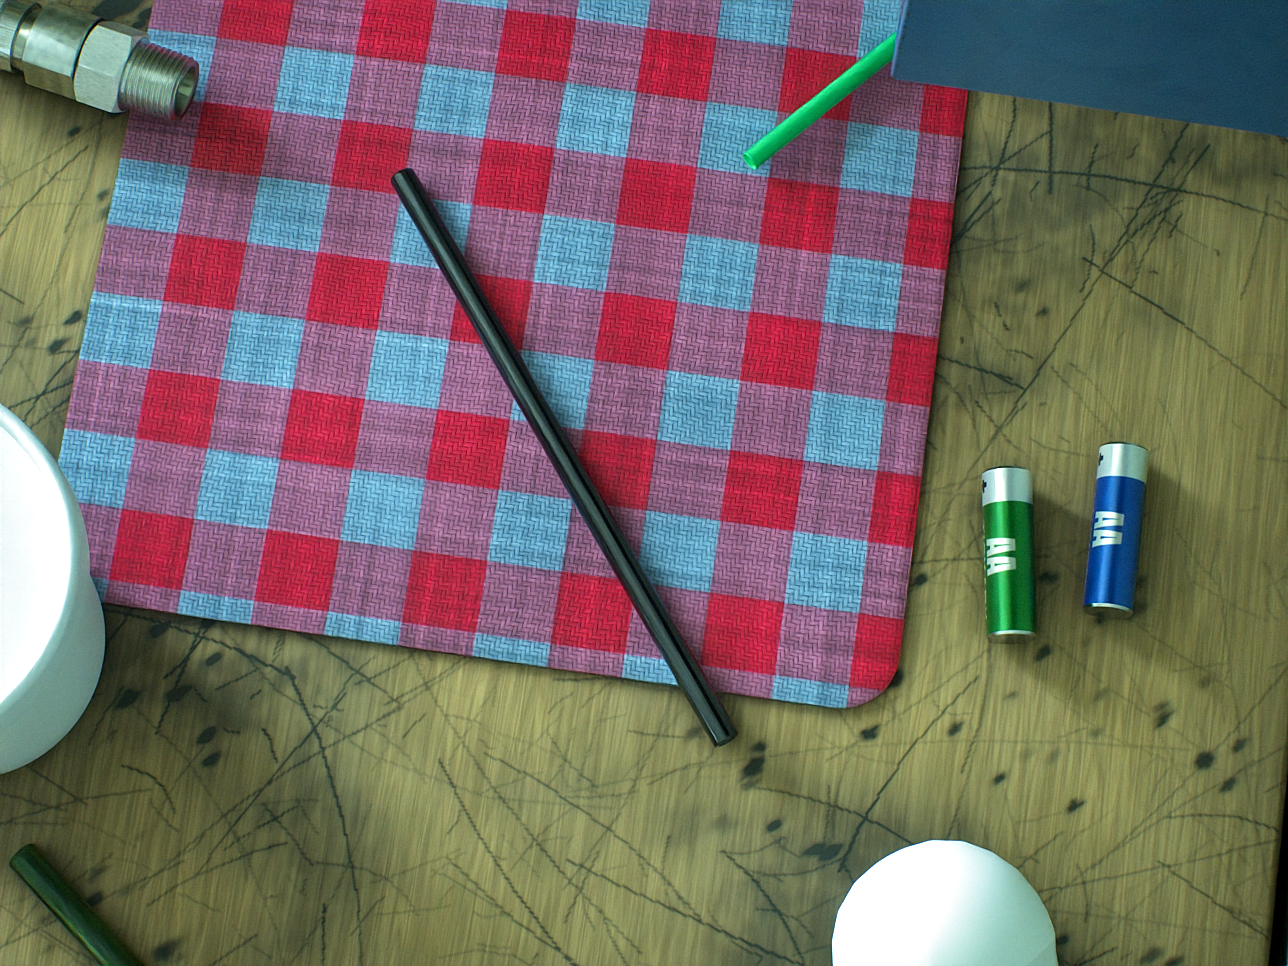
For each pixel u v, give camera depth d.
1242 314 0.931
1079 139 0.946
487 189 0.937
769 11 0.954
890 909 0.828
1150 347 0.928
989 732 0.895
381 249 0.931
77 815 0.885
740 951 0.877
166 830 0.885
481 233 0.933
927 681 0.899
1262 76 0.597
